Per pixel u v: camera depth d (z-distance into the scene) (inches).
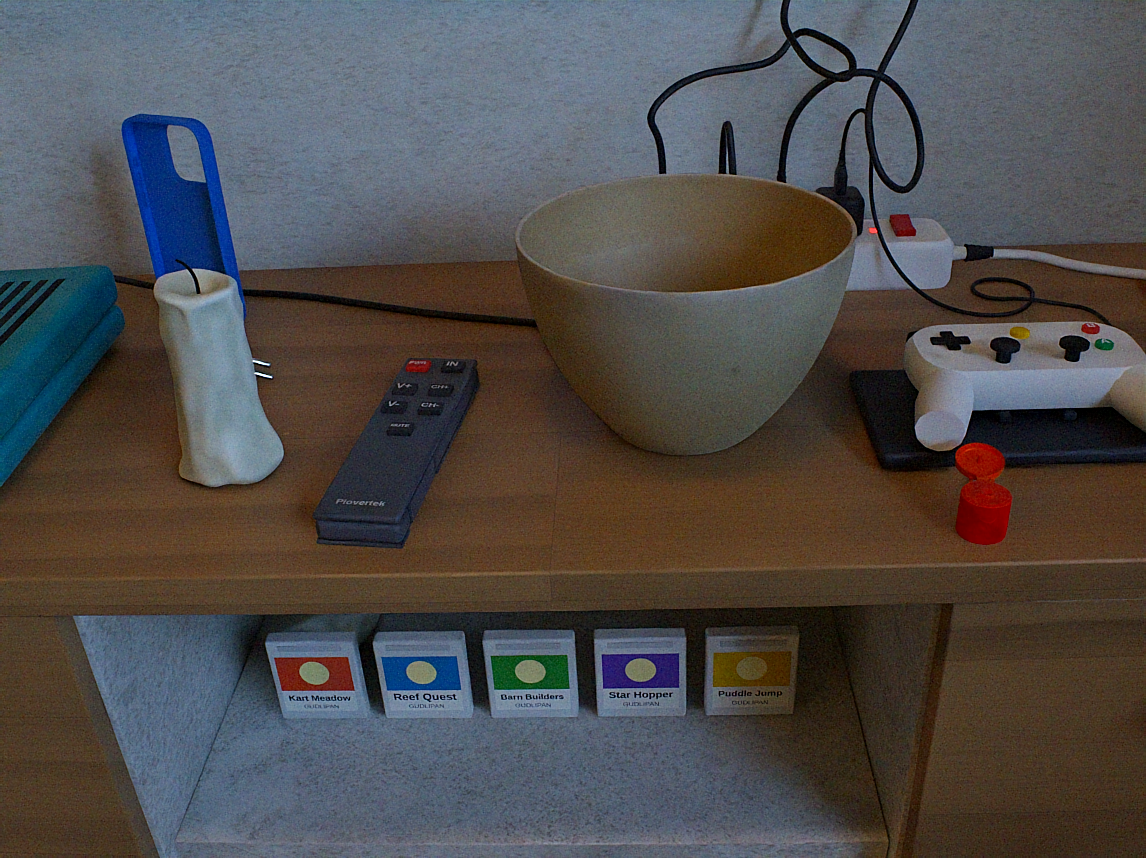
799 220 25.72
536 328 30.84
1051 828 24.84
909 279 31.63
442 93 33.38
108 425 27.34
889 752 27.00
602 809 28.32
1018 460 23.47
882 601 21.51
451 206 35.15
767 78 32.79
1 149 34.70
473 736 30.72
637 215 27.07
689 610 34.86
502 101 33.44
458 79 33.16
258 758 30.37
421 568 21.76
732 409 22.89
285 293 33.46
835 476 23.79
